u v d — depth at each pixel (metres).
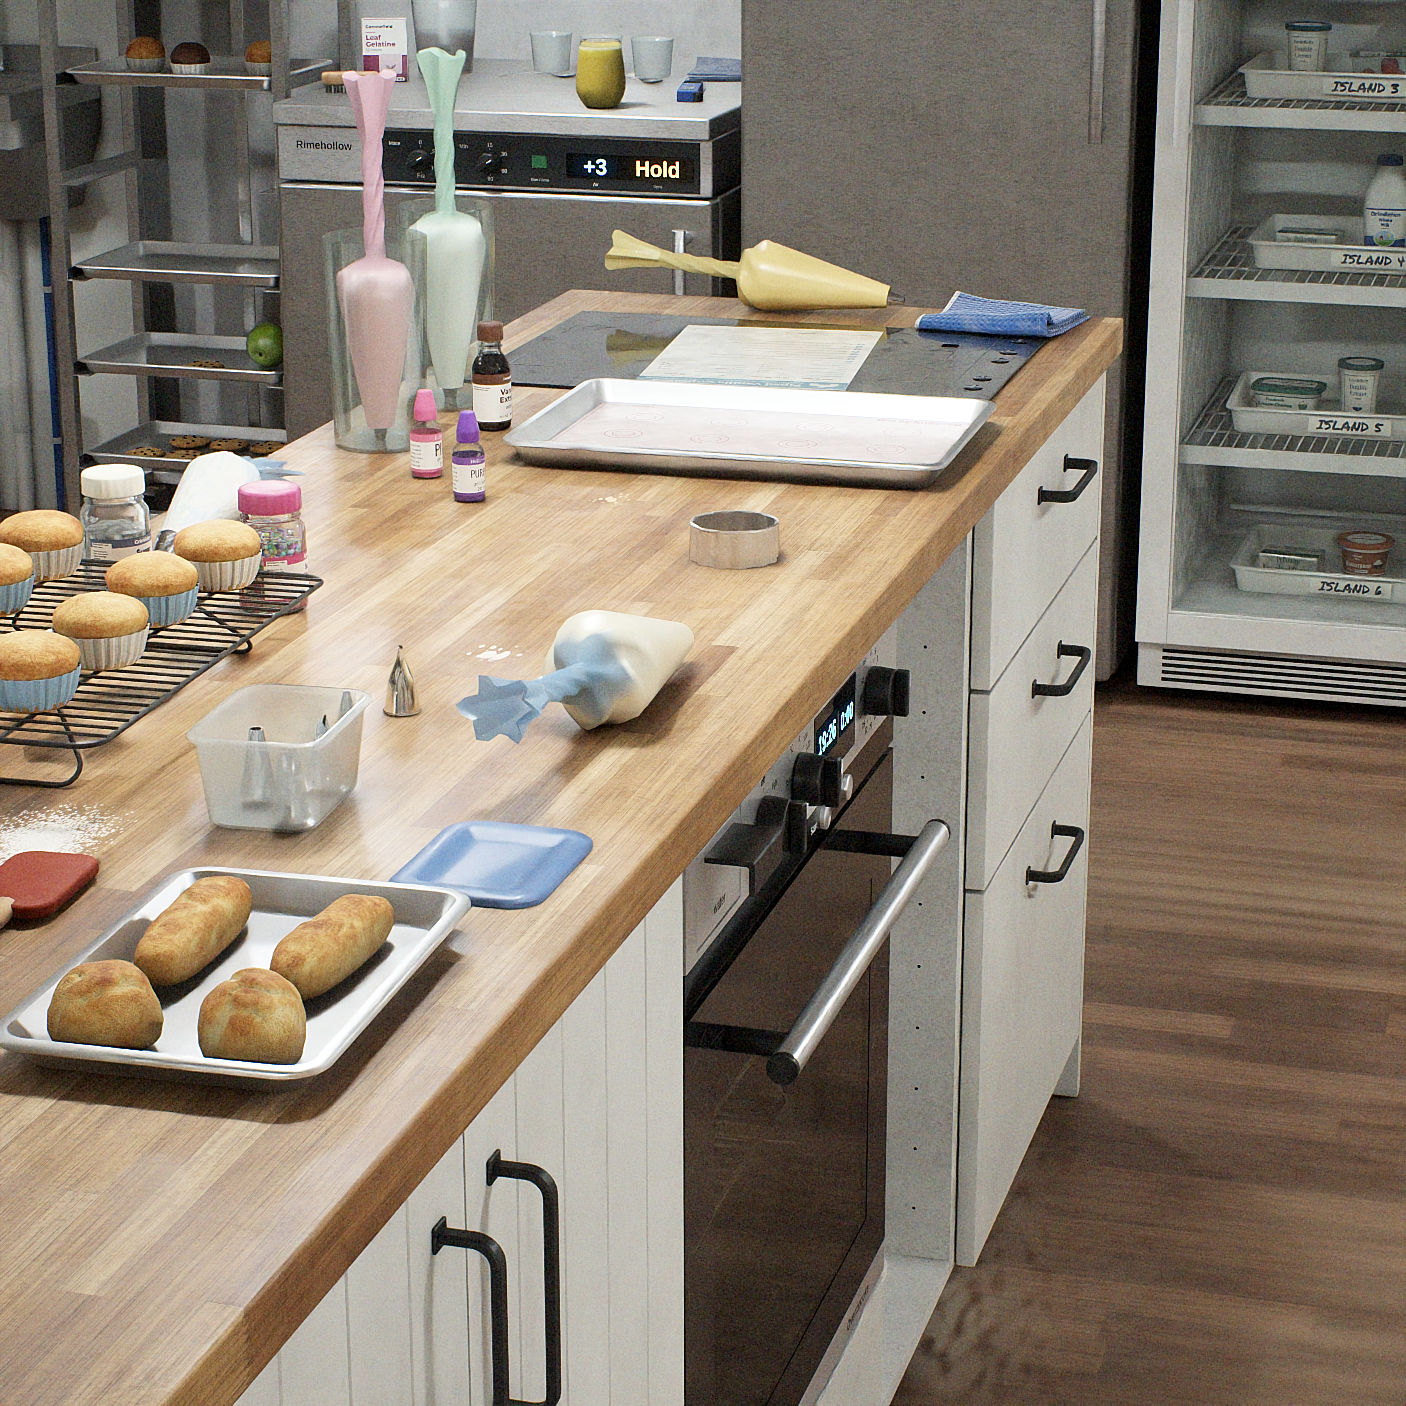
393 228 5.317
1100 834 4.636
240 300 6.309
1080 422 3.391
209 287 6.323
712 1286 2.206
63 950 1.772
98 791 2.025
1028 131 4.976
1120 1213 3.493
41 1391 1.316
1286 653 5.137
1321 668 5.128
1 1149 1.532
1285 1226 3.463
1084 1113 3.736
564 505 2.723
